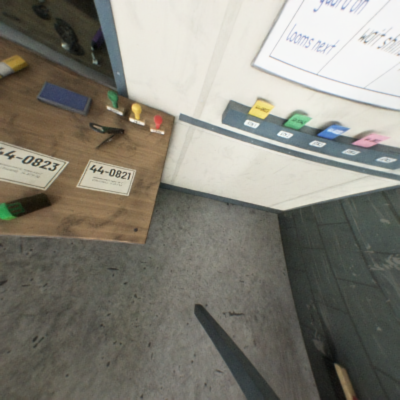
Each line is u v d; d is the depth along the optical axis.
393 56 0.492
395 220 1.064
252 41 0.468
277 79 0.542
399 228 1.047
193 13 0.437
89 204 0.462
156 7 0.439
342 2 0.410
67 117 0.545
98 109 0.592
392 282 1.040
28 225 0.411
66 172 0.478
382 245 1.085
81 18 0.726
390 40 0.465
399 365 1.017
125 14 0.460
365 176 1.006
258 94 0.587
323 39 0.453
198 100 0.626
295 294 1.491
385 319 1.052
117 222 0.464
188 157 0.994
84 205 0.457
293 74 0.516
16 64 0.546
